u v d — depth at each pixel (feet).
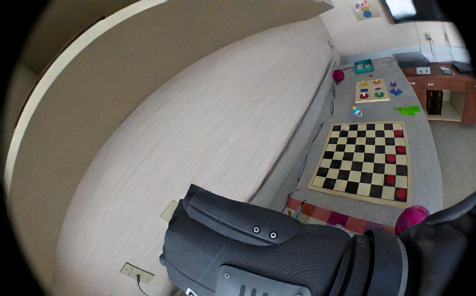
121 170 0.855
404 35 1.353
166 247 0.197
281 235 0.165
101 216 0.702
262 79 1.664
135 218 0.908
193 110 1.206
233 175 1.489
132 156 0.913
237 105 1.473
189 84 1.159
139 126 0.937
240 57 1.456
